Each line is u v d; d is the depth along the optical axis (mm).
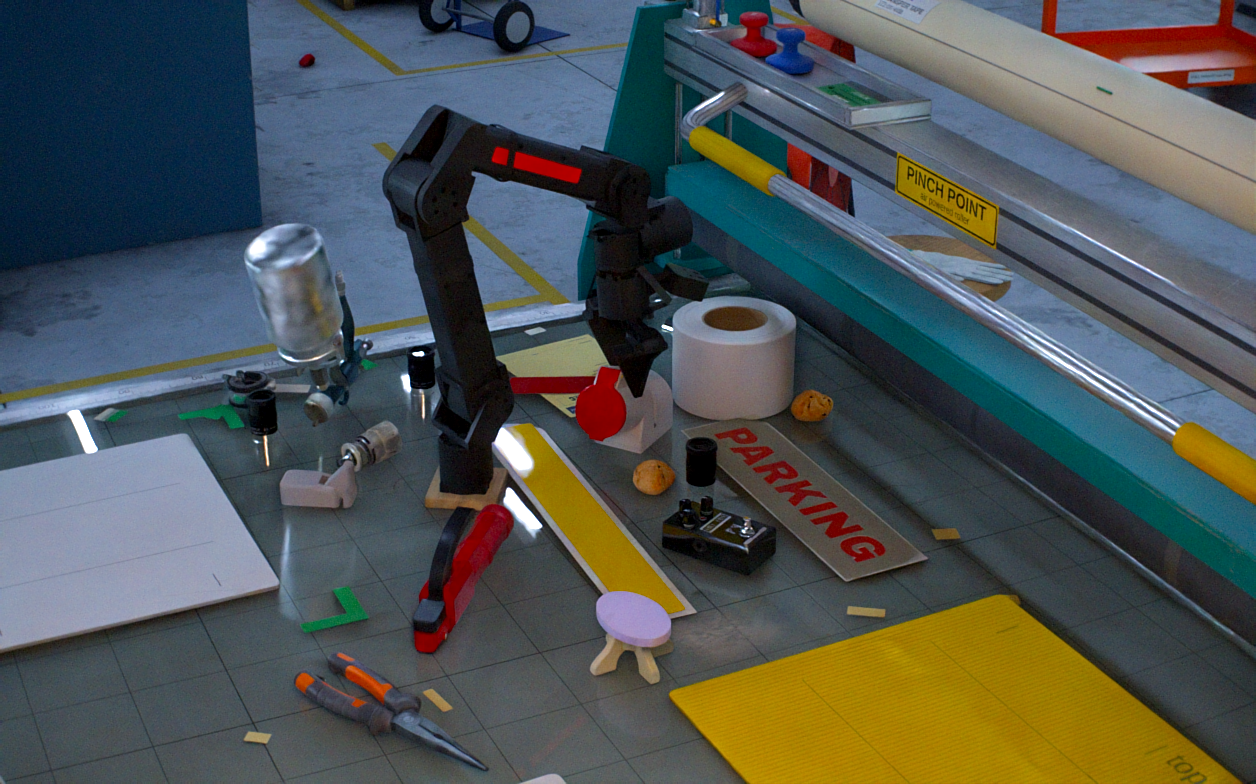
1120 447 1876
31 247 5262
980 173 2045
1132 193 5838
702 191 2580
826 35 4643
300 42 7460
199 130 5350
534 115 6530
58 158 5195
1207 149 1792
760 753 1723
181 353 4726
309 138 6315
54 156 5188
